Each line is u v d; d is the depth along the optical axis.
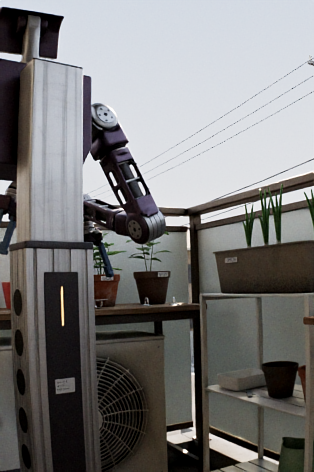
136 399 1.646
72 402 1.002
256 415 1.705
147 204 1.348
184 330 2.111
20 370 1.003
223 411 1.895
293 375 1.322
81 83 1.125
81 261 1.059
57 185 1.062
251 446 1.701
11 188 1.498
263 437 1.609
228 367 1.881
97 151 1.362
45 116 1.062
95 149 1.366
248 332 1.777
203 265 2.072
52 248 1.021
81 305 1.046
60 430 0.977
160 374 1.661
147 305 1.712
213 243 2.008
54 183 1.058
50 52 1.351
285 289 1.268
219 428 1.914
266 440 1.642
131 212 1.347
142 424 1.598
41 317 0.990
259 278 1.362
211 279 2.014
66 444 0.980
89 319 1.053
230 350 1.874
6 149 1.109
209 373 2.001
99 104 1.370
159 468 1.614
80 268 1.055
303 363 1.506
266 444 1.640
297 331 1.541
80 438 1.001
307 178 1.481
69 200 1.075
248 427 1.742
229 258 1.482
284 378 1.312
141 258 1.878
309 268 1.203
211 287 2.012
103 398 1.541
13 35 1.298
